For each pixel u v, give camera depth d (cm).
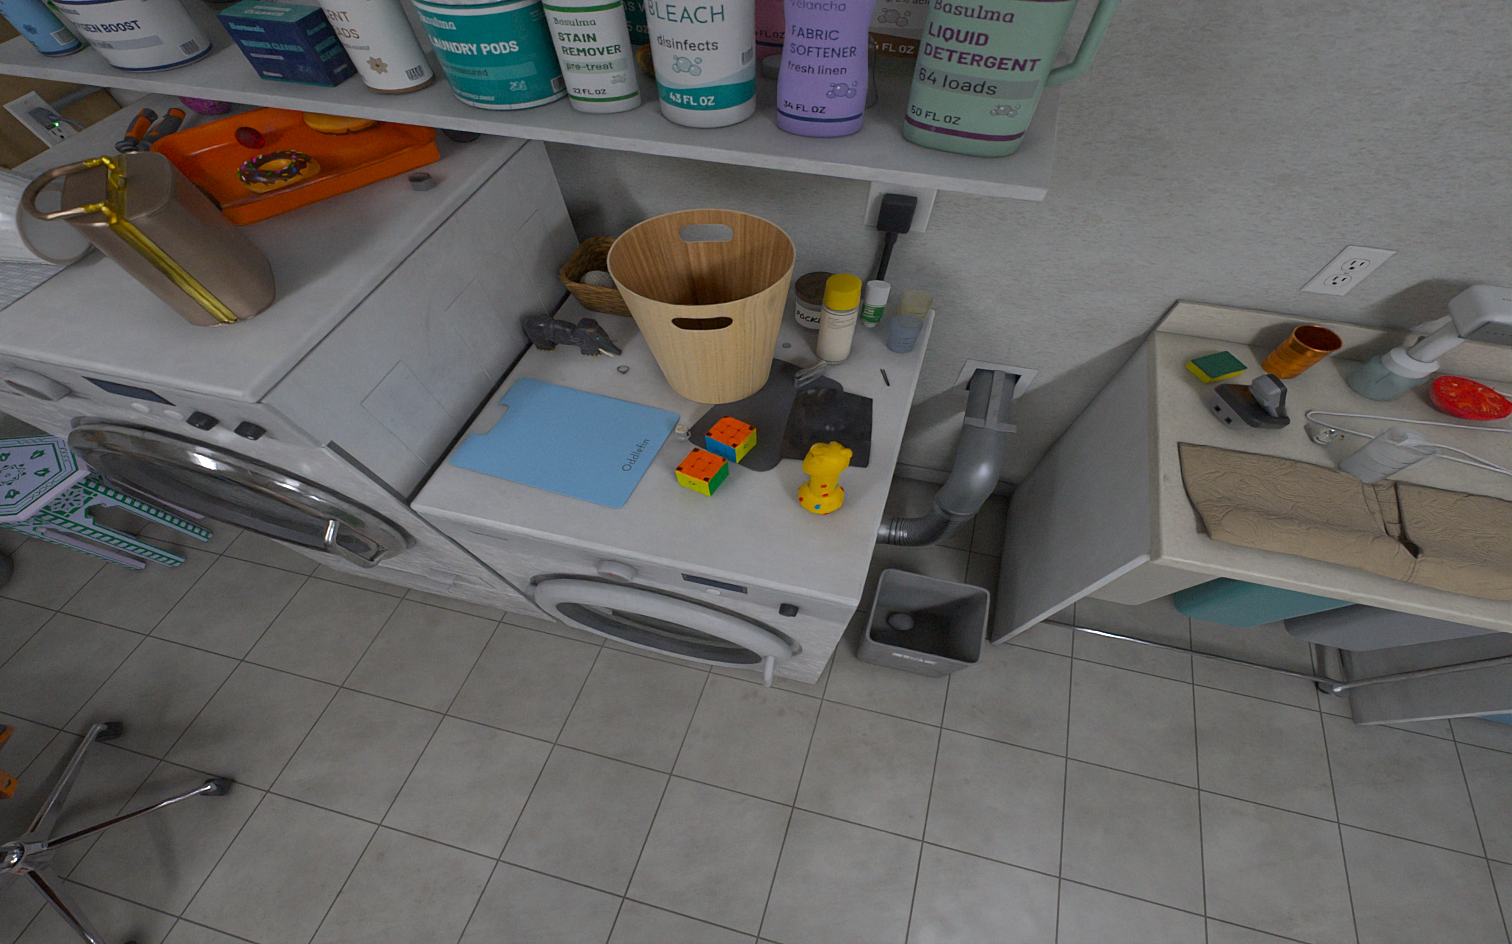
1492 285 99.8
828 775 161.7
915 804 157.7
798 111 74.7
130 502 176.9
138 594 191.7
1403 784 159.5
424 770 163.1
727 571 93.0
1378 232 102.9
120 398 83.7
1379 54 82.2
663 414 109.8
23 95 128.6
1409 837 152.9
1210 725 167.9
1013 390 156.0
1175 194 105.2
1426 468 110.5
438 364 101.4
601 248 126.6
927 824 155.2
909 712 170.3
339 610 188.3
